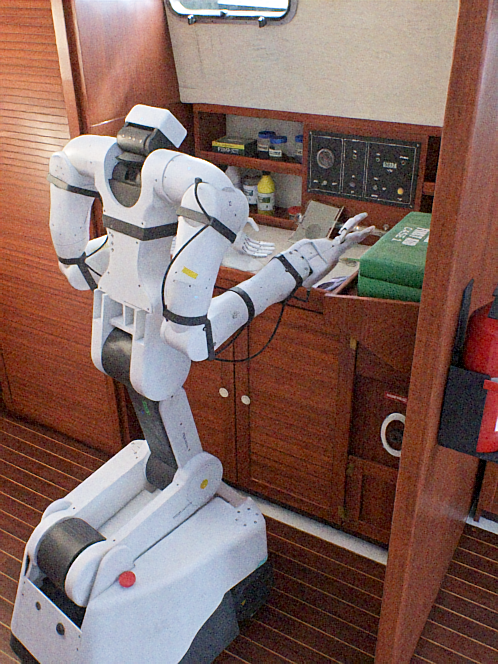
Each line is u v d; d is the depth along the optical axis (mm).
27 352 2545
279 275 1458
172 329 1327
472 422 1235
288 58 1963
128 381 1526
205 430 2283
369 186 2035
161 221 1402
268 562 1923
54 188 1551
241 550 1729
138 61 2019
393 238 1309
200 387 2204
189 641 1669
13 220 2246
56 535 1611
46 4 1788
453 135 906
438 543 1735
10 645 1798
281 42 1944
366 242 2126
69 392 2522
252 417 2138
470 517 2274
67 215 1558
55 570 1572
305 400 1986
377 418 1891
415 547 1407
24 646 1744
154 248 1438
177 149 2295
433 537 1620
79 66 1837
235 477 2299
